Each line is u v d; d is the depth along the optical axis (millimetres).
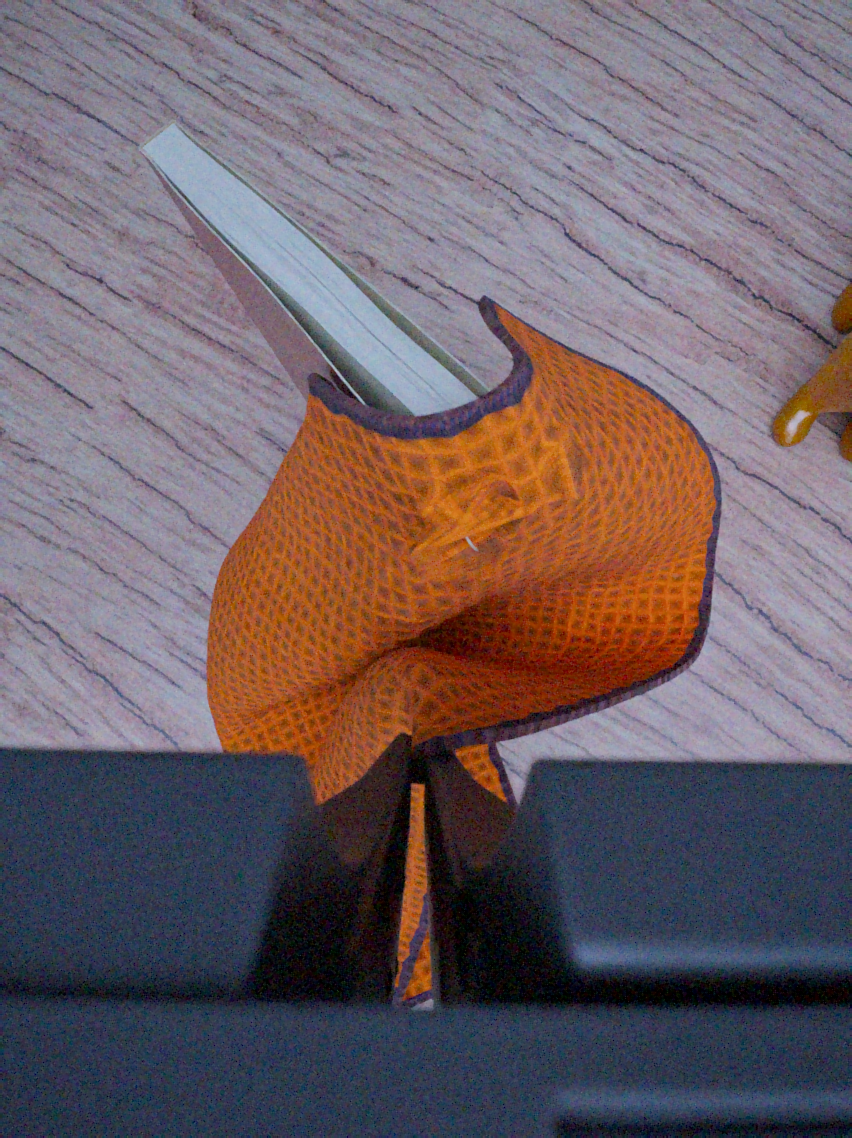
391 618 183
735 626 308
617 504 167
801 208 325
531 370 134
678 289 323
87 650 317
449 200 331
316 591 212
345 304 142
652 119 331
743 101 331
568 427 142
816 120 329
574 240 327
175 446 324
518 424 128
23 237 337
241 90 340
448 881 78
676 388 319
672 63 334
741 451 315
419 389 139
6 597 320
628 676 211
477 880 59
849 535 310
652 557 235
